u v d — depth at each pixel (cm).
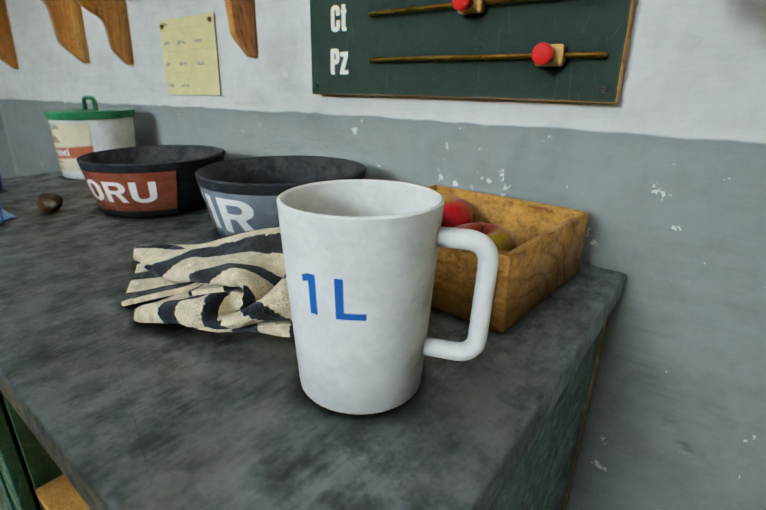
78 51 118.0
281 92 79.0
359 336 25.8
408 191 31.1
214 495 22.7
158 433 26.7
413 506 22.2
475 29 53.3
